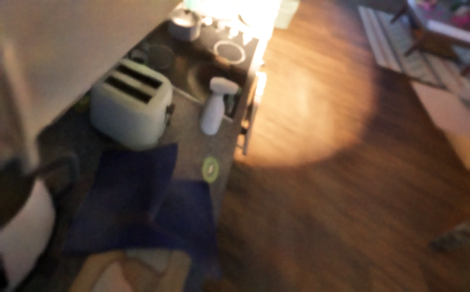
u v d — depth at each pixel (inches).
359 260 55.79
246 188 61.51
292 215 59.12
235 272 50.60
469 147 78.39
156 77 31.47
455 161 78.53
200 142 32.91
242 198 59.77
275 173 65.40
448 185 72.31
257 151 69.07
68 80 12.93
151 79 31.39
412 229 62.28
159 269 22.87
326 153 72.34
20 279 21.59
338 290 51.82
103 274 21.94
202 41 50.15
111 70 34.61
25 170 10.24
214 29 54.38
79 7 11.61
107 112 29.33
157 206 25.17
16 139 9.20
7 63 7.41
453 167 76.86
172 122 34.60
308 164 68.87
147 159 28.26
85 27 12.53
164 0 20.58
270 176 64.61
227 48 49.42
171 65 43.21
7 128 10.68
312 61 104.91
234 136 34.33
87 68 14.04
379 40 126.40
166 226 24.80
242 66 45.67
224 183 29.58
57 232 24.18
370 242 58.51
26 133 9.23
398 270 56.11
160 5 20.19
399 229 61.66
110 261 23.24
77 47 12.56
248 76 44.09
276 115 79.55
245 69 45.12
